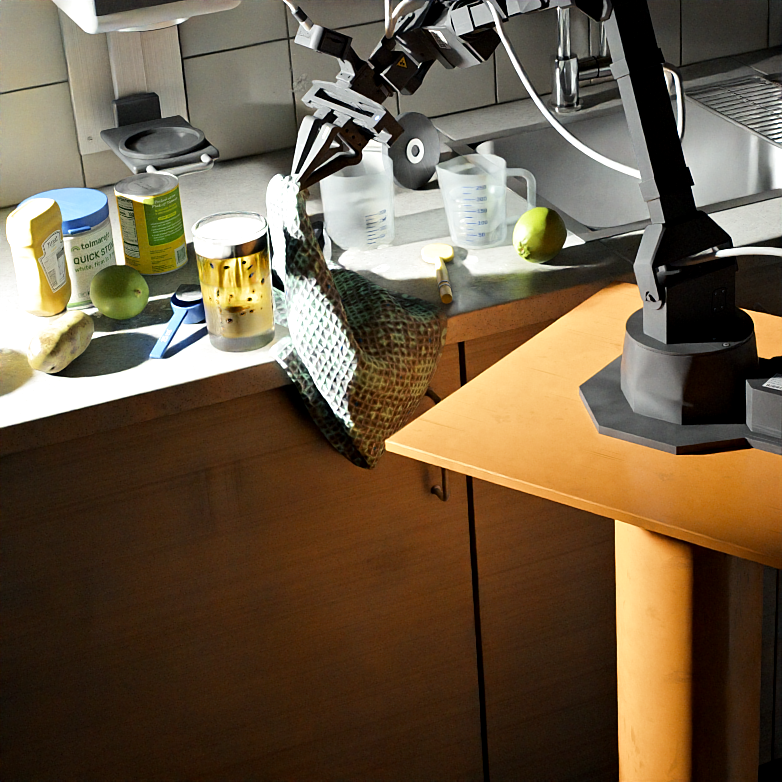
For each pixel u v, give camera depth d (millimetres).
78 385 2036
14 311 2219
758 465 1772
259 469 2131
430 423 1889
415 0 2039
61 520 2058
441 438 1861
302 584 2216
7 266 2340
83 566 2092
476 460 1817
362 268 2259
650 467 1783
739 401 1838
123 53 2461
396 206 2426
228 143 2603
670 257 1805
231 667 2223
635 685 1998
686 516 1702
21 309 2223
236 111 2589
